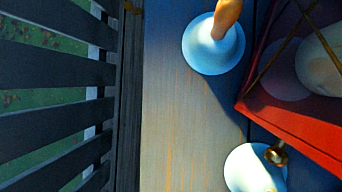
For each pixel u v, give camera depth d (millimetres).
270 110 146
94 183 839
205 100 283
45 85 521
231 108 279
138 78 1027
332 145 74
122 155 1054
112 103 962
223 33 189
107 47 866
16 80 428
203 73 277
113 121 1050
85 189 766
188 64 283
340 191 268
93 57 849
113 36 919
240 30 268
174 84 286
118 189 1064
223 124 281
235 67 276
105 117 898
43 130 525
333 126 78
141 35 1015
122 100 1041
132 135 1043
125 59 1029
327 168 73
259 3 269
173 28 283
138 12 1010
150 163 295
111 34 896
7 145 413
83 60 691
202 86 282
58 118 583
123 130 1047
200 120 284
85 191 767
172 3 281
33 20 460
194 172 289
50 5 511
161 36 285
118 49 1031
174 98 287
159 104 290
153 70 288
